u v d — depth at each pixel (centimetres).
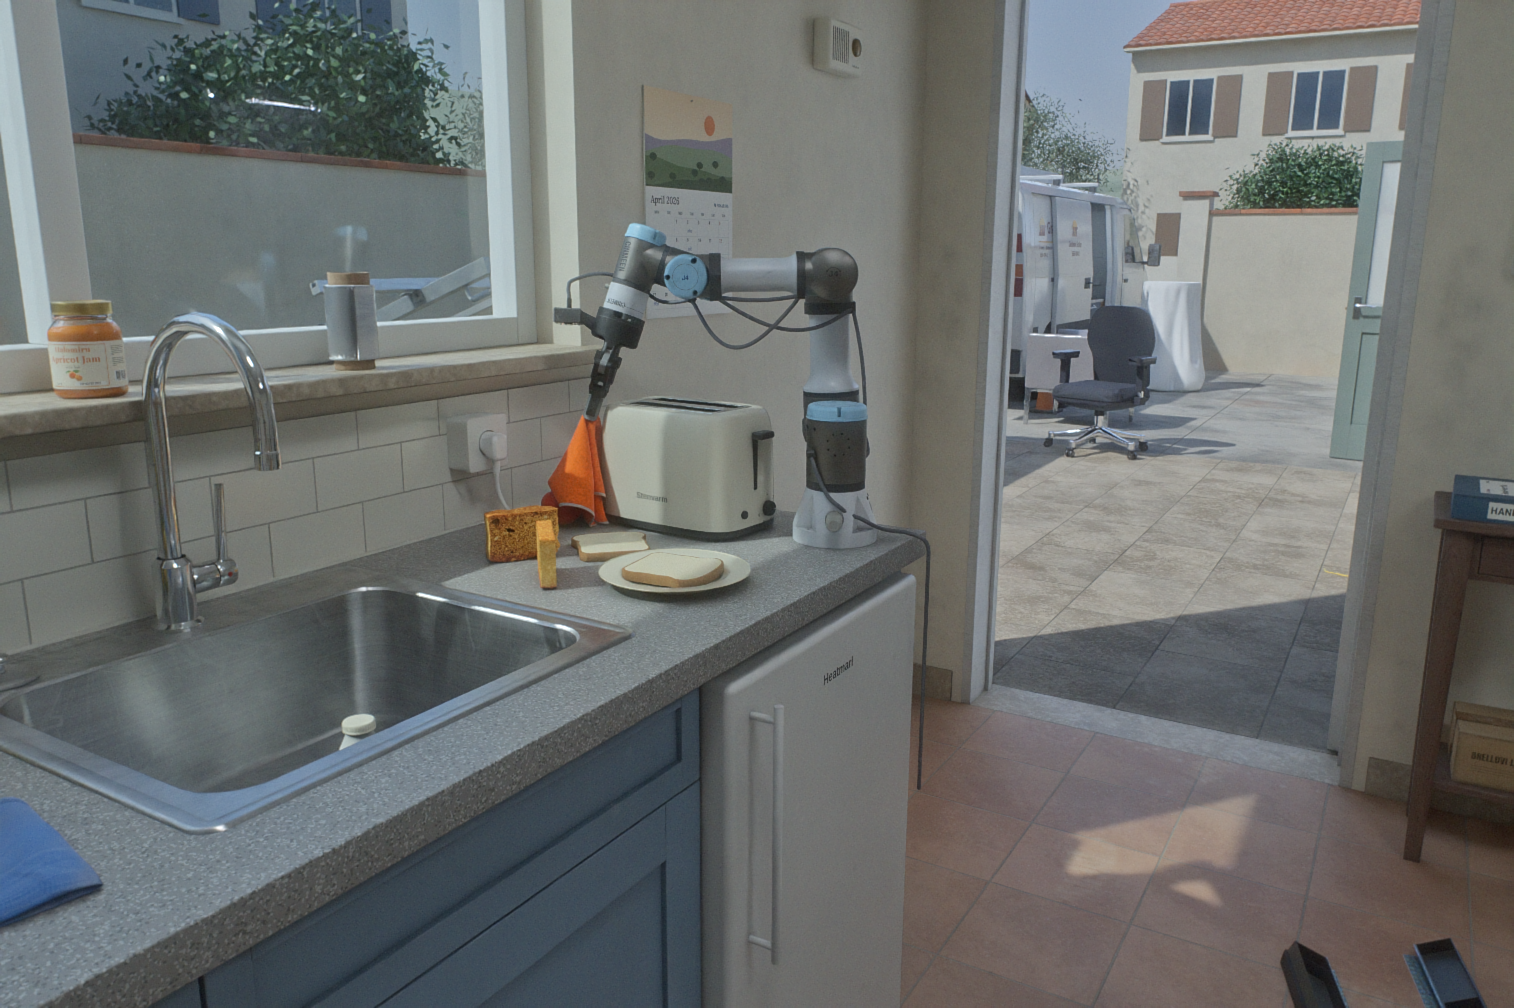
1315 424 899.1
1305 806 275.4
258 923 75.9
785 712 140.0
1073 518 573.2
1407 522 267.2
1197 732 317.6
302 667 135.6
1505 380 251.9
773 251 248.1
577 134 188.1
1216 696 343.6
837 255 159.8
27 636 120.7
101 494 125.7
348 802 87.4
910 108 301.3
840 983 165.8
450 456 170.0
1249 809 273.7
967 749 305.5
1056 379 864.7
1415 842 249.6
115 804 86.8
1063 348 857.2
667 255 170.7
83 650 119.1
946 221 312.0
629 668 115.8
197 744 124.3
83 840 81.5
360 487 156.7
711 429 162.8
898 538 169.4
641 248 169.9
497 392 177.8
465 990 100.6
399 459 162.2
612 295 171.0
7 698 106.7
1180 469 706.2
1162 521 568.3
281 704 133.3
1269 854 253.2
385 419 159.1
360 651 142.3
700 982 137.5
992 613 340.5
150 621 128.0
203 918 72.2
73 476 122.8
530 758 98.5
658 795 124.4
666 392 219.2
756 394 249.0
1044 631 401.4
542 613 132.3
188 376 144.3
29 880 73.8
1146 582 462.4
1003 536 535.6
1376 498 269.6
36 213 126.7
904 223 306.7
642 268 170.4
